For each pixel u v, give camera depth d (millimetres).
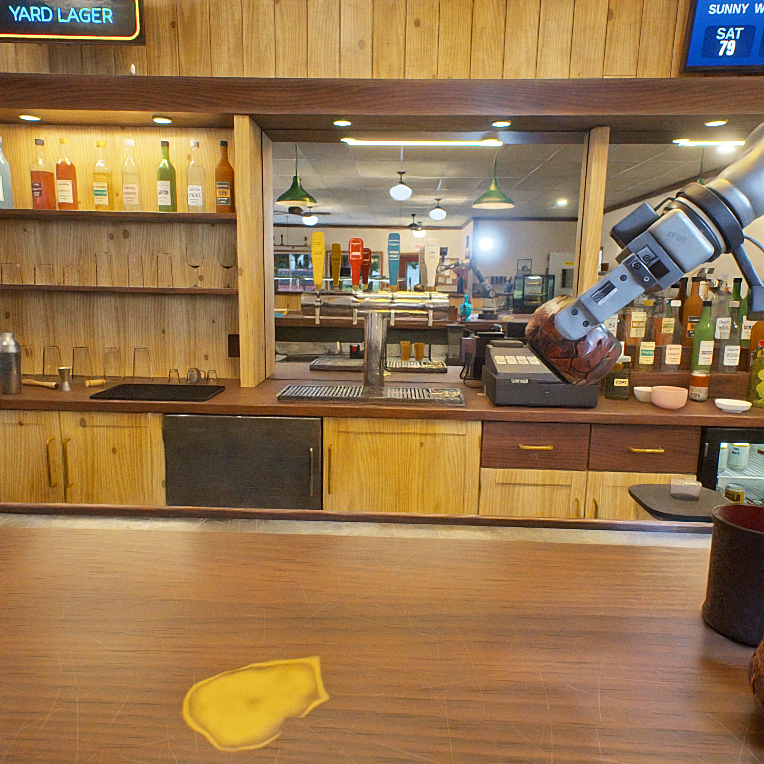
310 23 2651
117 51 2699
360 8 2634
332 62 2673
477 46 2642
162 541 714
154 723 425
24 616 556
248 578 628
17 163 2772
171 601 582
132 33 2371
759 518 575
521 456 2314
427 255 2415
